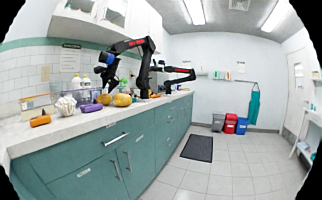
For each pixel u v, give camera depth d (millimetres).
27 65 260
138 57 1428
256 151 1092
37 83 382
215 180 840
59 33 403
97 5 423
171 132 1186
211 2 906
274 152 836
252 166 831
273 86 1341
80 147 295
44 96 449
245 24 1113
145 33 1000
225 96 2061
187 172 1052
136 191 625
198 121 2472
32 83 338
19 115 212
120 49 475
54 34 378
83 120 300
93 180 324
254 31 1172
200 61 2091
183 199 677
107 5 499
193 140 1809
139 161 649
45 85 452
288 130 882
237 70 1797
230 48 1777
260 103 1613
